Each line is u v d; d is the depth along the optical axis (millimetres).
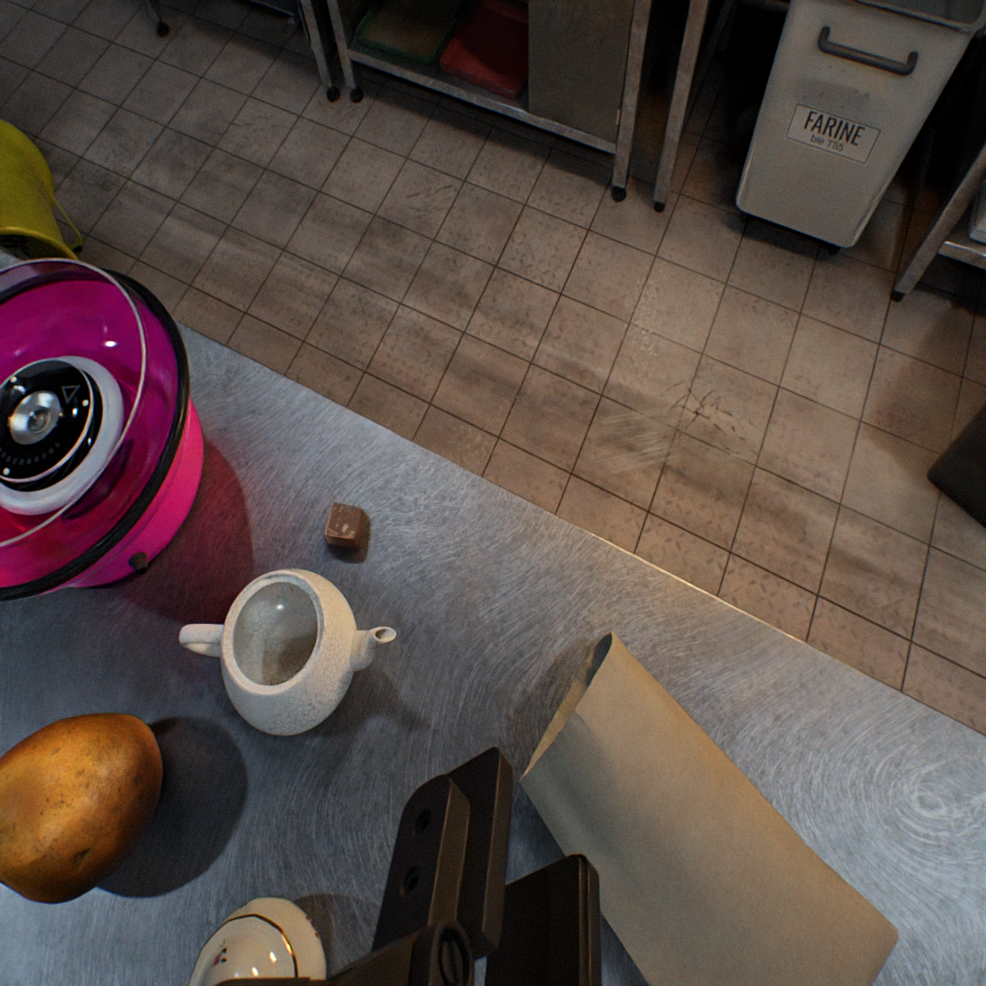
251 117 2247
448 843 142
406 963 119
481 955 130
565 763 547
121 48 2420
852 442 1683
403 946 121
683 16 2141
